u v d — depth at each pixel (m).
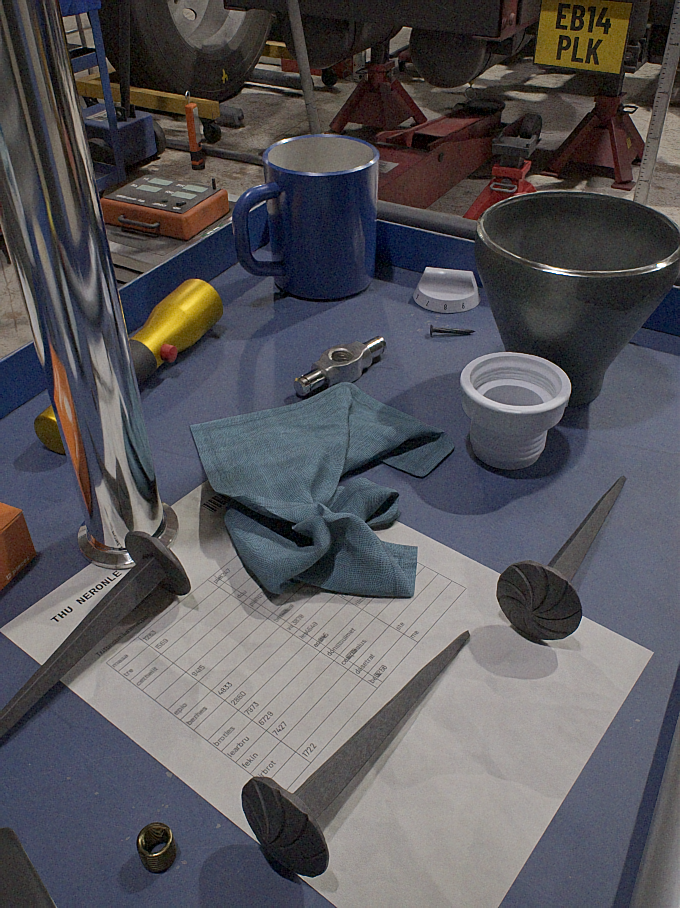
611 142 3.021
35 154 0.292
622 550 0.415
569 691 0.351
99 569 0.408
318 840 0.273
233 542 0.409
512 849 0.299
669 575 0.402
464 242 0.618
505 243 0.516
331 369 0.520
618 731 0.336
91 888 0.290
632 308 0.443
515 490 0.451
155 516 0.411
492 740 0.333
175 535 0.422
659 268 0.433
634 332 0.473
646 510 0.438
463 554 0.414
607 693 0.350
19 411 0.513
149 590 0.375
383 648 0.369
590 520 0.411
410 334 0.580
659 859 0.270
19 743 0.335
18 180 0.297
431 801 0.314
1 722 0.331
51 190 0.301
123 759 0.329
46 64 0.280
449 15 2.121
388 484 0.456
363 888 0.289
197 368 0.549
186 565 0.410
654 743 0.332
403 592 0.390
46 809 0.313
